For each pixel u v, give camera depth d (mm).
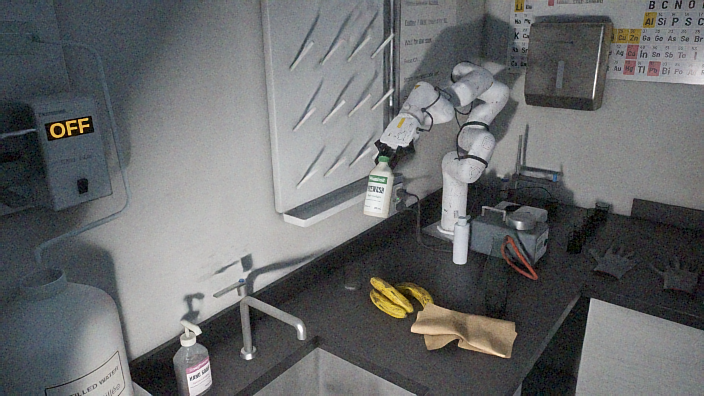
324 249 1751
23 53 902
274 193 1499
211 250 1362
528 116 2363
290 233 1597
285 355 1368
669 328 1595
